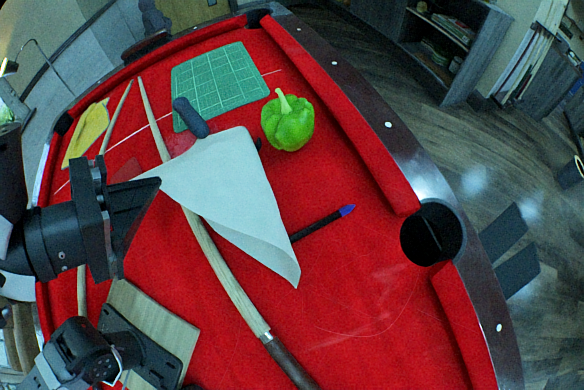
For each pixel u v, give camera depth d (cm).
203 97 43.3
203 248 29.8
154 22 132.8
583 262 88.9
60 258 9.4
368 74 154.3
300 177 35.6
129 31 149.3
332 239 31.9
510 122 141.2
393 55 163.8
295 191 34.8
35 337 41.9
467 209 112.6
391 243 31.5
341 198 34.2
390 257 30.7
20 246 6.0
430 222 35.9
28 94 49.7
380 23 147.8
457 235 28.7
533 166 124.4
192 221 31.2
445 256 29.8
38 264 7.3
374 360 25.4
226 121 40.6
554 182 119.0
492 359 20.3
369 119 35.2
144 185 19.8
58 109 84.7
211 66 47.9
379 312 28.0
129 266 30.4
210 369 25.0
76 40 69.4
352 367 25.2
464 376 22.8
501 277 96.0
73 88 90.7
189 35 51.1
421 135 131.7
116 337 20.2
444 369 23.8
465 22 101.5
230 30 56.1
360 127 34.5
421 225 35.8
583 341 57.6
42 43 39.1
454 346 25.1
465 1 87.8
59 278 28.5
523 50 78.8
